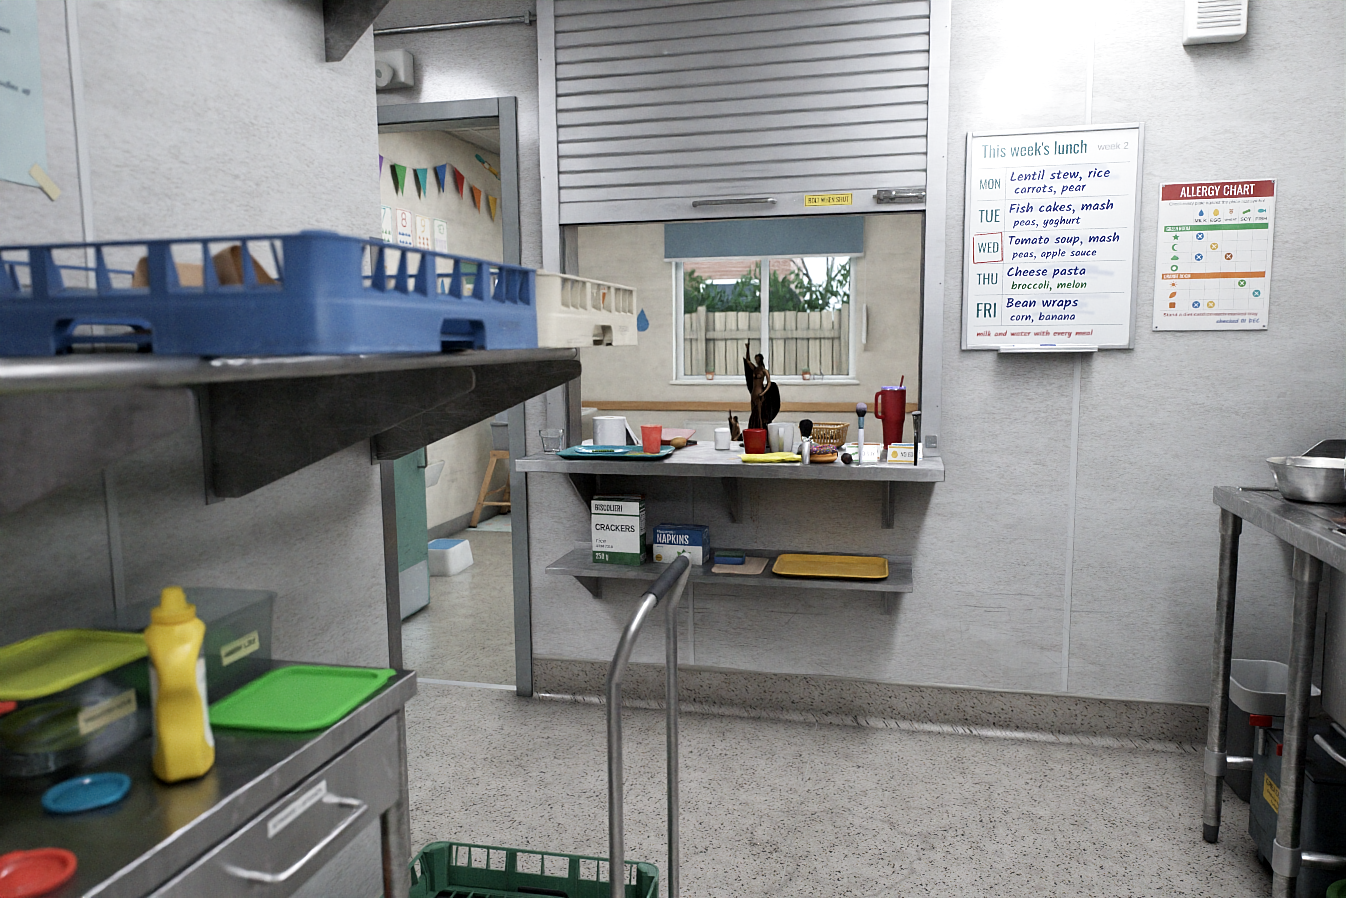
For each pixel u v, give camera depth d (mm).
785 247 7056
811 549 3178
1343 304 2732
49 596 1193
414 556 4511
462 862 2373
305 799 1040
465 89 3266
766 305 7313
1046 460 2972
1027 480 2992
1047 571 3011
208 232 1454
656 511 3289
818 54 2955
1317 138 2698
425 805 2667
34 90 1156
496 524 6740
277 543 1630
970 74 2889
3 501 874
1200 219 2786
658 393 7486
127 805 915
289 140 1641
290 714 1132
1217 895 2201
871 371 7086
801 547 3185
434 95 3295
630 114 3113
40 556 1179
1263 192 2740
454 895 1947
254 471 1453
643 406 7511
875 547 3128
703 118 3062
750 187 3052
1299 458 2288
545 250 3224
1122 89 2798
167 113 1368
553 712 3326
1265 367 2798
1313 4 2661
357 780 1142
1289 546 2840
